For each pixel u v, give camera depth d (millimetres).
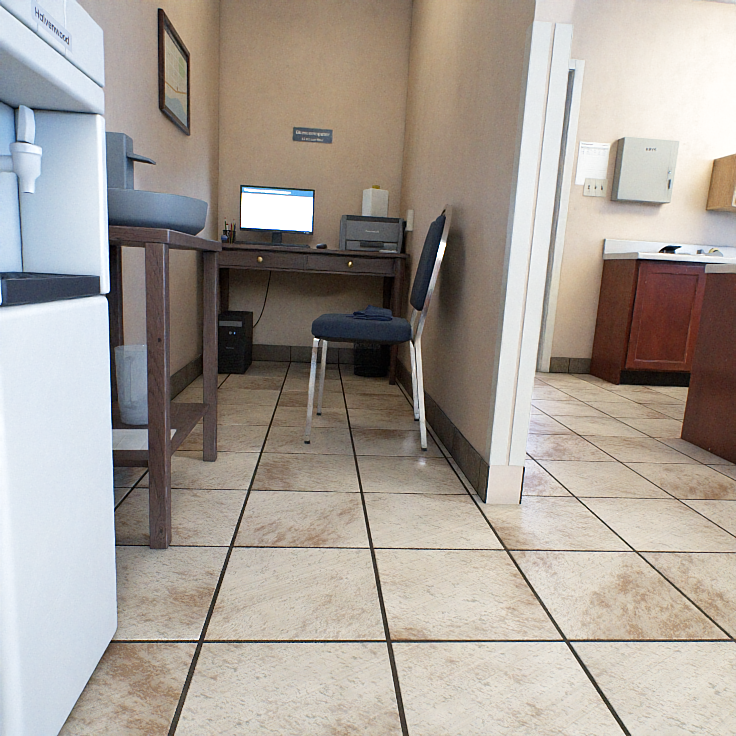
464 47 2088
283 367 3593
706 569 1303
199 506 1490
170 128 2417
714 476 1953
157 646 943
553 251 3809
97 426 826
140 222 1369
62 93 702
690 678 936
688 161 3766
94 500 826
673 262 3467
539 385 3456
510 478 1604
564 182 3717
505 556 1312
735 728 835
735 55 3662
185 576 1157
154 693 841
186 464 1792
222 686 863
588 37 3572
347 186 3628
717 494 1784
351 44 3474
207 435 1810
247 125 3515
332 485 1684
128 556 1222
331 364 3799
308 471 1788
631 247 3815
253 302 3719
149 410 1198
